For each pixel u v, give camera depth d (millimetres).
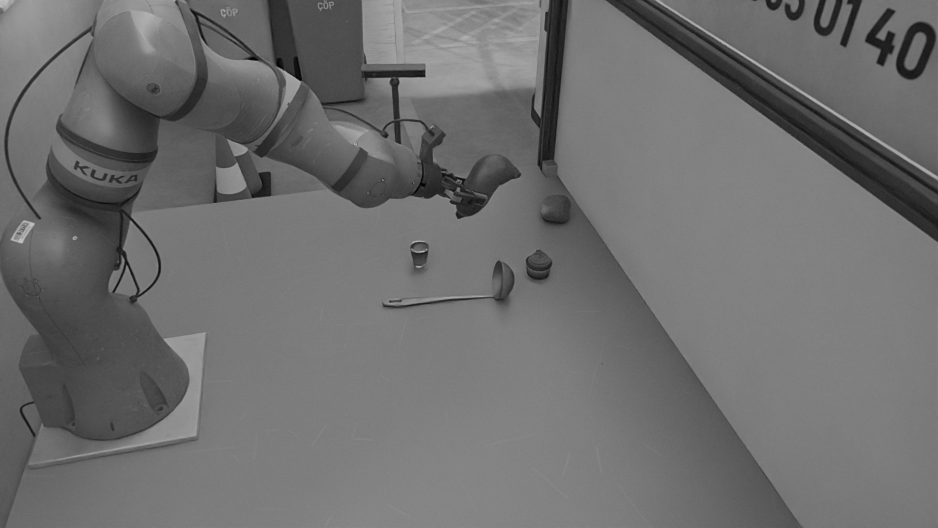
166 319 1566
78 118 977
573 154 1934
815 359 1052
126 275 1698
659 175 1458
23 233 1065
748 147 1143
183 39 904
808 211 1022
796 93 1001
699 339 1388
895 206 815
